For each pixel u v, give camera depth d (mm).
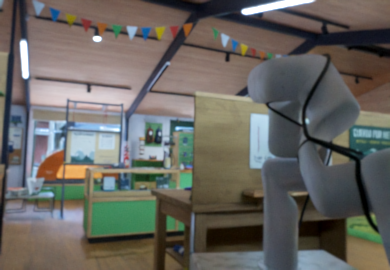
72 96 7787
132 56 6305
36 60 6160
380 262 3641
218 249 2014
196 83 7669
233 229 2067
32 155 8121
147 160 8898
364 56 7081
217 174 1696
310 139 481
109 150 5986
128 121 8926
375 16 4190
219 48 6289
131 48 6038
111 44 5862
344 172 440
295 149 839
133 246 3962
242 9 3820
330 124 527
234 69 7159
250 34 5923
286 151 848
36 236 4277
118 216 4142
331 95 539
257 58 6689
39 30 5317
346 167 448
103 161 5931
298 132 843
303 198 1938
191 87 7856
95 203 4030
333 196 430
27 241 4036
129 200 4200
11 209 6011
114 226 4115
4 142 3538
